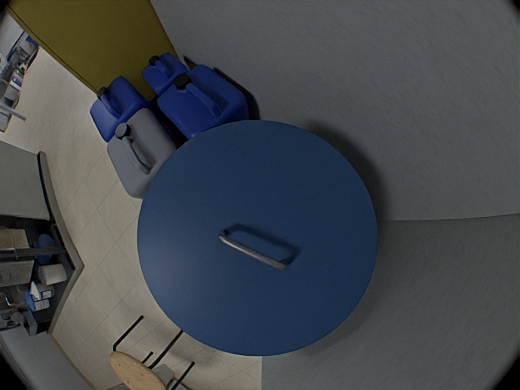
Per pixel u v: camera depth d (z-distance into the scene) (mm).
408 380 104
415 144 272
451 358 77
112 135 629
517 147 77
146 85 948
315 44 286
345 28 212
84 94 1239
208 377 845
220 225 278
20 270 435
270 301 257
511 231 102
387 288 327
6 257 323
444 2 65
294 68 390
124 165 582
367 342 241
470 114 137
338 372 219
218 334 248
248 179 288
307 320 250
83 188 1080
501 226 131
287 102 540
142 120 609
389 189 441
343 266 264
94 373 750
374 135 355
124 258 997
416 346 149
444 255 242
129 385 441
